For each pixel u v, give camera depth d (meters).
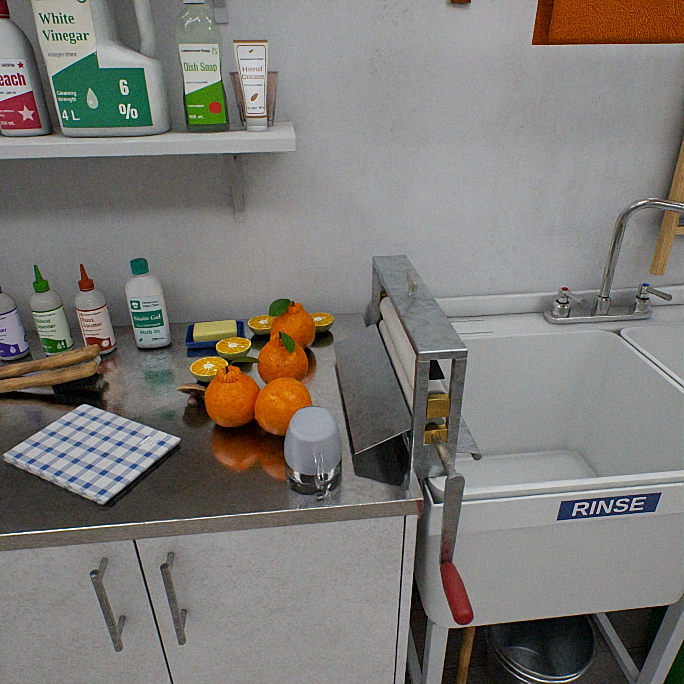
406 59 1.053
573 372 1.283
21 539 0.710
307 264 1.228
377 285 1.065
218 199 1.139
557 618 1.396
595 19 0.757
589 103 1.129
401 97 1.084
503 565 0.889
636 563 0.928
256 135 0.898
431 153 1.142
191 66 0.883
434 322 0.791
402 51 1.046
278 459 0.830
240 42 0.885
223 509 0.739
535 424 1.334
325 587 0.856
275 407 0.829
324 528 0.794
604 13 0.755
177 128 0.993
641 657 1.463
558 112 1.131
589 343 1.254
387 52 1.044
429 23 1.028
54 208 1.112
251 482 0.786
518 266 1.287
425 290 0.897
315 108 1.077
